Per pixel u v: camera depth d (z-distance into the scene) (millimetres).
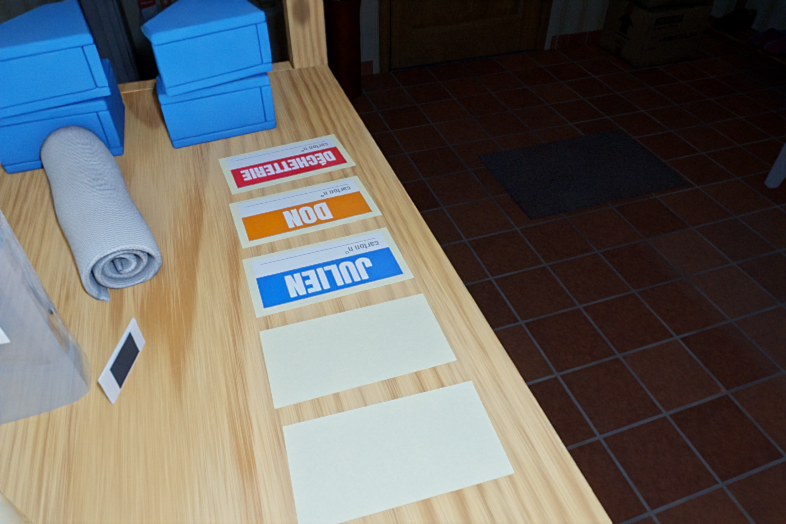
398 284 394
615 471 1322
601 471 1322
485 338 358
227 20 476
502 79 2910
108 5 2070
